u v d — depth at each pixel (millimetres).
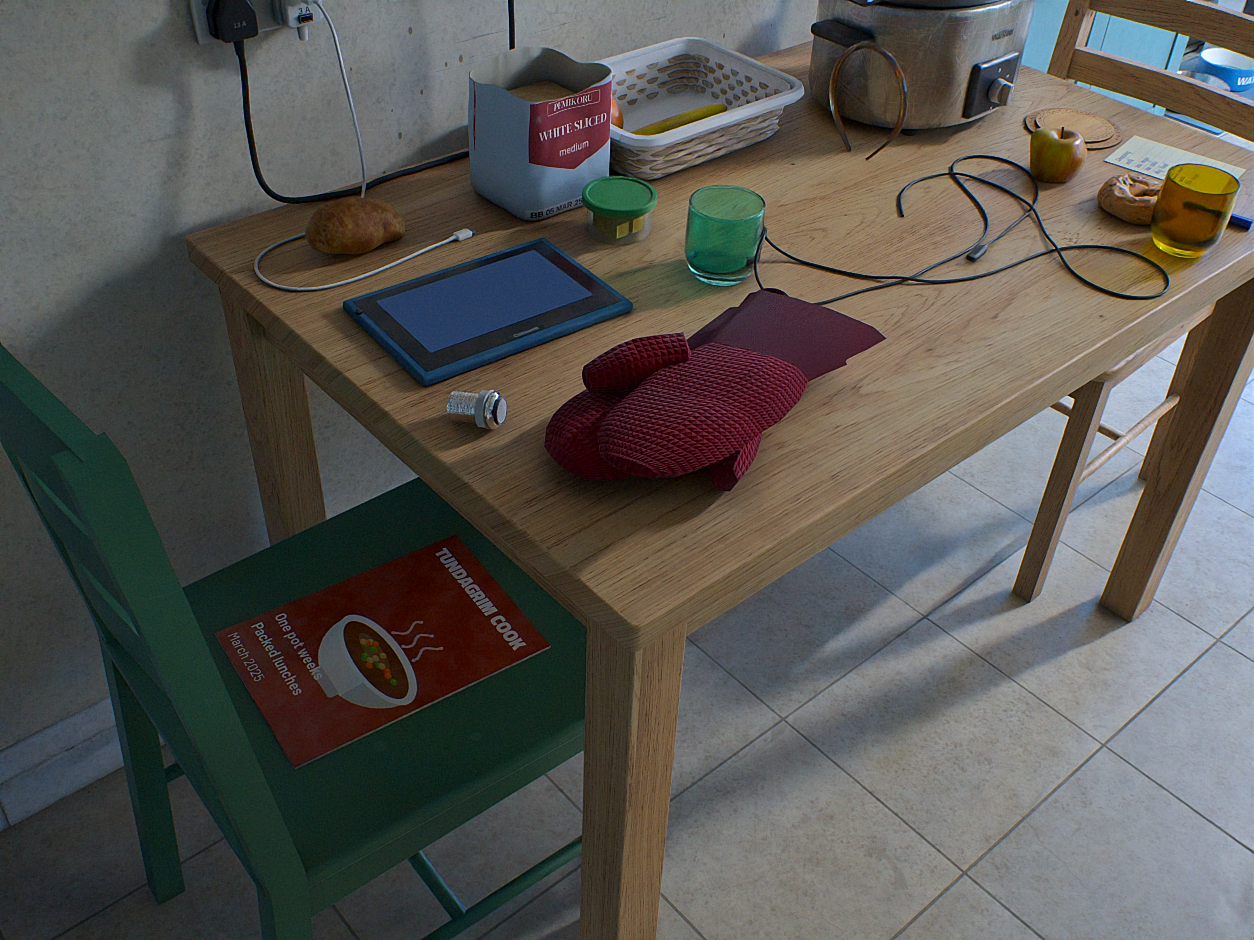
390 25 1428
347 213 1303
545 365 1191
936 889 1617
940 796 1730
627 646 949
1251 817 1723
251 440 1522
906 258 1378
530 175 1367
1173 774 1775
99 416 1434
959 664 1922
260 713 1225
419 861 1384
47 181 1258
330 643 1294
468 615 1332
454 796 1164
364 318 1222
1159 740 1821
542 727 1225
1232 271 1410
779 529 1022
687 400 1024
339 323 1233
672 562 987
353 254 1330
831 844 1663
